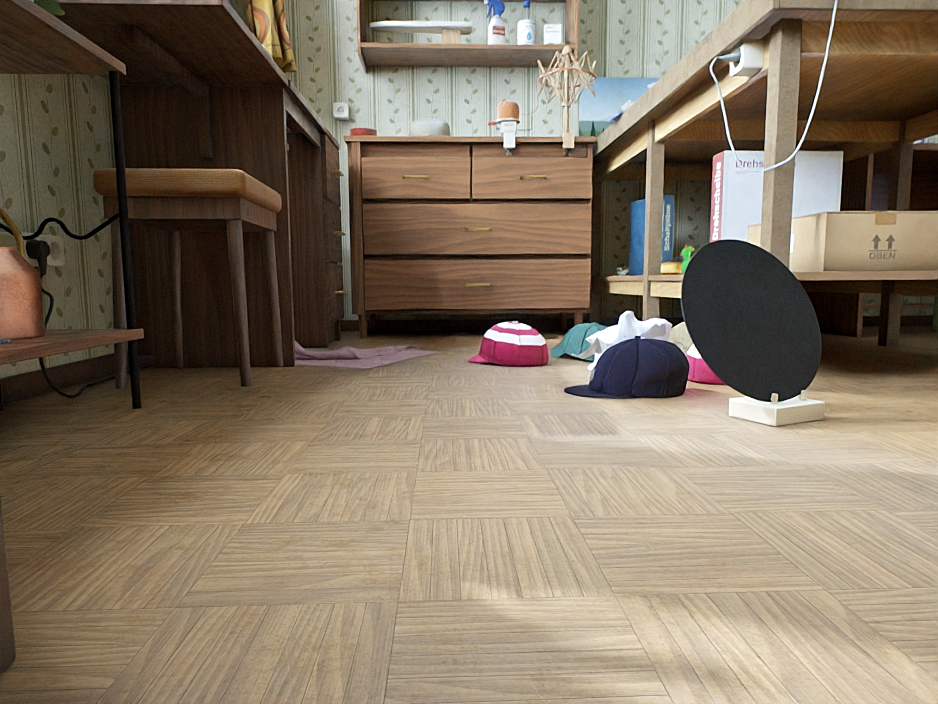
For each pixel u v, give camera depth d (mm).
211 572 513
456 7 2873
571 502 671
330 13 2853
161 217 1295
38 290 1002
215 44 1367
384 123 2920
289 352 1753
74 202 1480
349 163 2524
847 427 1003
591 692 361
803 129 2106
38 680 375
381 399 1264
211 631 427
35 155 1340
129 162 1675
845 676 374
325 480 750
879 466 793
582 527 603
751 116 2169
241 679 375
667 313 3083
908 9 1210
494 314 3047
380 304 2576
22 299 967
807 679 372
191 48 1390
